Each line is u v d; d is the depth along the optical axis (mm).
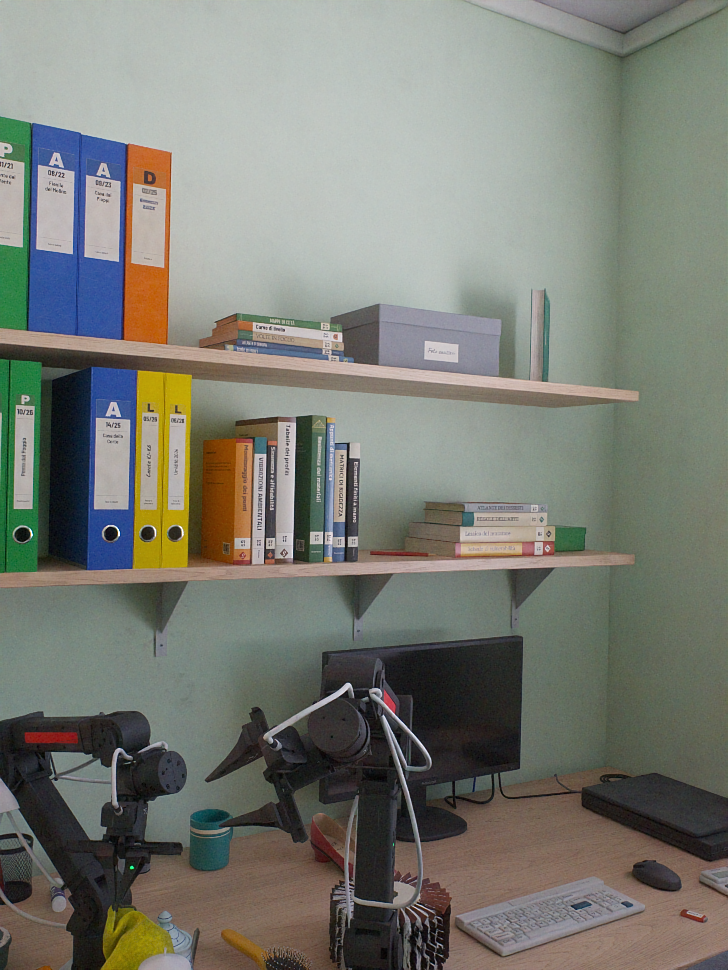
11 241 1556
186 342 2014
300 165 2148
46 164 1581
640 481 2592
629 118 2649
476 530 2098
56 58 1864
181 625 2018
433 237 2344
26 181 1567
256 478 1803
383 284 2270
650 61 2587
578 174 2594
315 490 1870
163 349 1675
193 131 2014
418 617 2340
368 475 2257
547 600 2561
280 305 2128
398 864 1928
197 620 2037
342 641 2227
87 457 1625
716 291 2388
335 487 1896
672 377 2503
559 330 2567
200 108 2021
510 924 1638
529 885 1841
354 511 1911
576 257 2595
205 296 2034
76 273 1611
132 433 1654
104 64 1913
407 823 2112
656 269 2556
